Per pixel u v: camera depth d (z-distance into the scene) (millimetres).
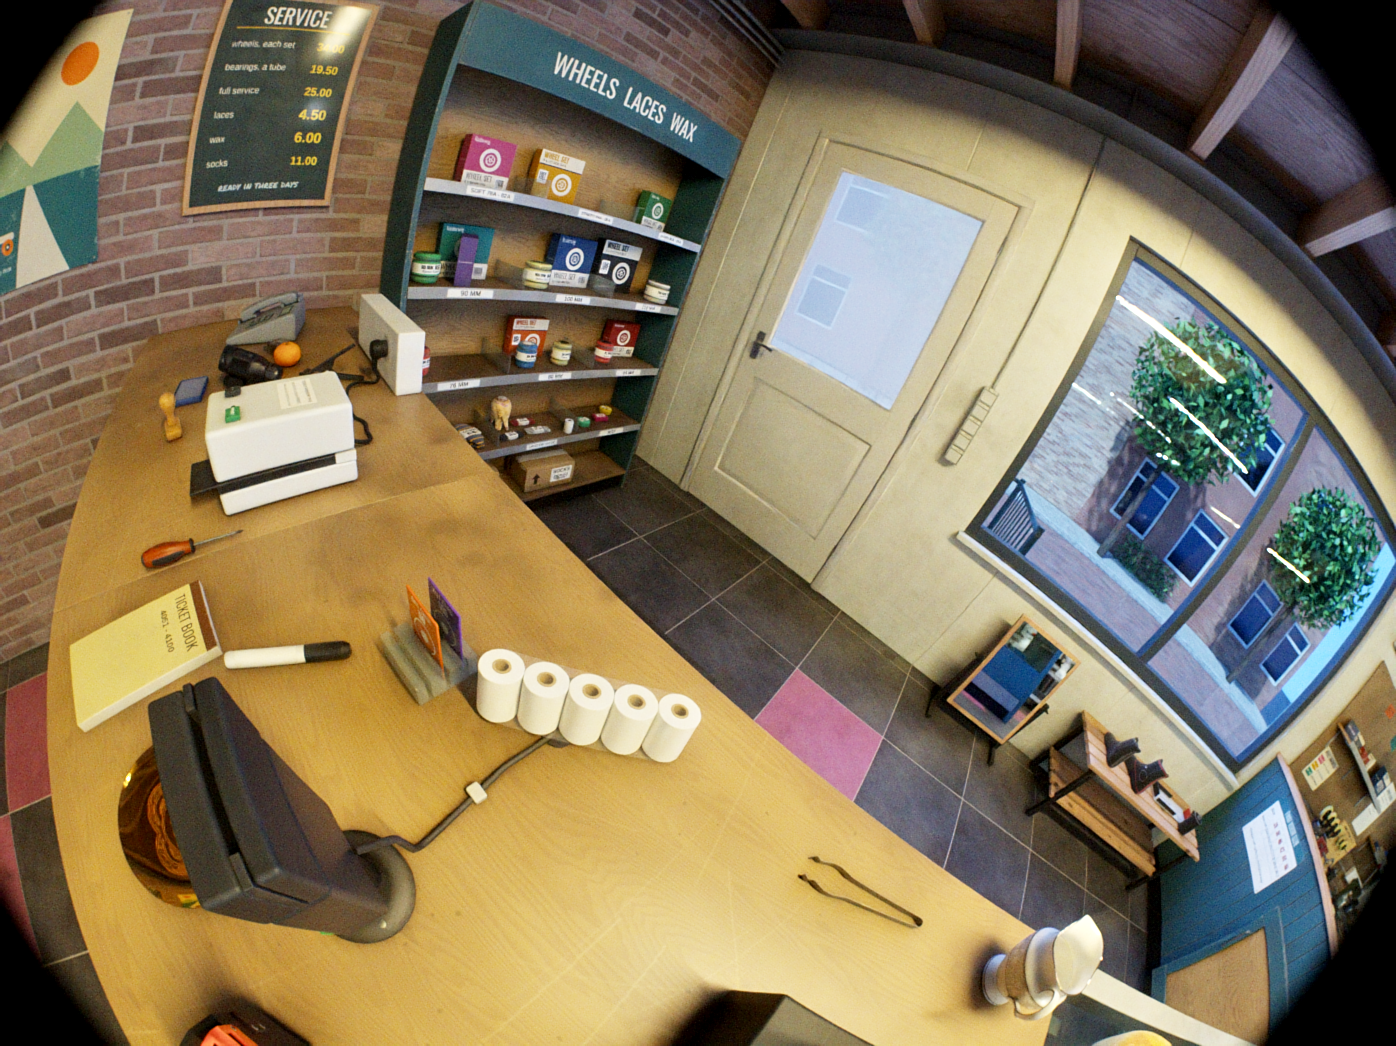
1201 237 702
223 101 358
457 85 819
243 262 712
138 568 253
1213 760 943
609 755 364
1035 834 1312
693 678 469
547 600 488
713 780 374
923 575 1935
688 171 1666
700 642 1772
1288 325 513
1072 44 504
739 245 2033
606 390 2294
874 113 1379
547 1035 155
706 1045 156
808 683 1766
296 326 774
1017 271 1301
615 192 1527
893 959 246
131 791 119
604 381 2239
